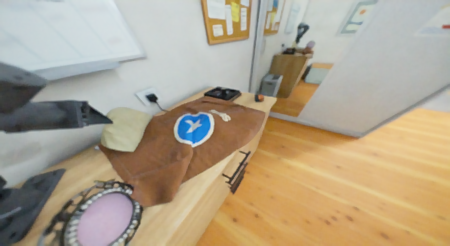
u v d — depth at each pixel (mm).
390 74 843
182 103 634
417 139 1264
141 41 412
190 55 595
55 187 302
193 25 539
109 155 373
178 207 256
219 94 624
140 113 393
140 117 391
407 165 1042
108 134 323
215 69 800
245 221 786
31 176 343
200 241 721
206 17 558
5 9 220
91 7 294
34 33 251
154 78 502
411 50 724
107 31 332
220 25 652
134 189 254
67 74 279
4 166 299
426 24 638
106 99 404
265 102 603
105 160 362
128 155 370
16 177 322
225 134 414
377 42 762
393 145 1217
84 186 301
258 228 756
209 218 634
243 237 726
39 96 296
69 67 306
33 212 253
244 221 787
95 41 322
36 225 242
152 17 408
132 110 377
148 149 385
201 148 380
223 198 754
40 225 241
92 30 310
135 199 242
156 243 213
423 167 1022
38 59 267
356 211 803
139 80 460
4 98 138
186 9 485
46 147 342
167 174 299
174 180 286
